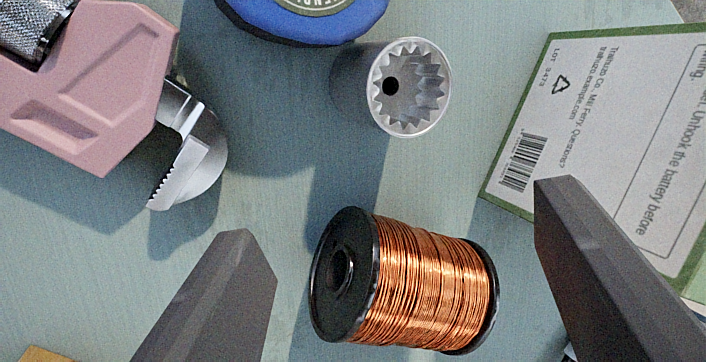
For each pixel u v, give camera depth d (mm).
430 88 168
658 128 161
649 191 157
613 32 193
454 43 210
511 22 220
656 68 169
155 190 160
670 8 266
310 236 208
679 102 157
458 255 192
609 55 192
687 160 148
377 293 159
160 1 155
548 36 231
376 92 150
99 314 178
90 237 168
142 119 144
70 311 173
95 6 127
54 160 156
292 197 199
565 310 72
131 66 138
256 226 196
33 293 165
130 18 131
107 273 175
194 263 189
